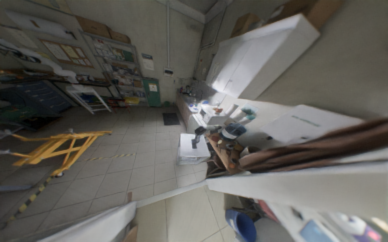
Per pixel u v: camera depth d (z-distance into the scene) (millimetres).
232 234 885
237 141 1267
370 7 418
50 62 1316
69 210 815
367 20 426
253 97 937
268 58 600
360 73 451
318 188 310
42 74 1755
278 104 781
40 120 1584
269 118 857
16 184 889
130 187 1046
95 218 567
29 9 1264
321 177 302
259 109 934
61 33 1394
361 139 273
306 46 587
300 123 590
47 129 1493
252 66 708
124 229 721
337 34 499
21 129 1367
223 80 1048
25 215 748
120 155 1353
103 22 1501
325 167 358
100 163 1204
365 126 293
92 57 1831
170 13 1584
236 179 686
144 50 1926
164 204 977
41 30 1338
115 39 1513
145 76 2306
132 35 1701
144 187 1072
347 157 296
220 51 1054
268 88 844
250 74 729
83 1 1306
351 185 253
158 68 2288
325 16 492
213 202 1079
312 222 467
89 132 1484
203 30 1874
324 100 558
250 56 716
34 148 1203
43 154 838
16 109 1303
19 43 1484
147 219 860
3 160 1030
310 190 328
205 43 1869
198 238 822
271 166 546
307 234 423
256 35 656
